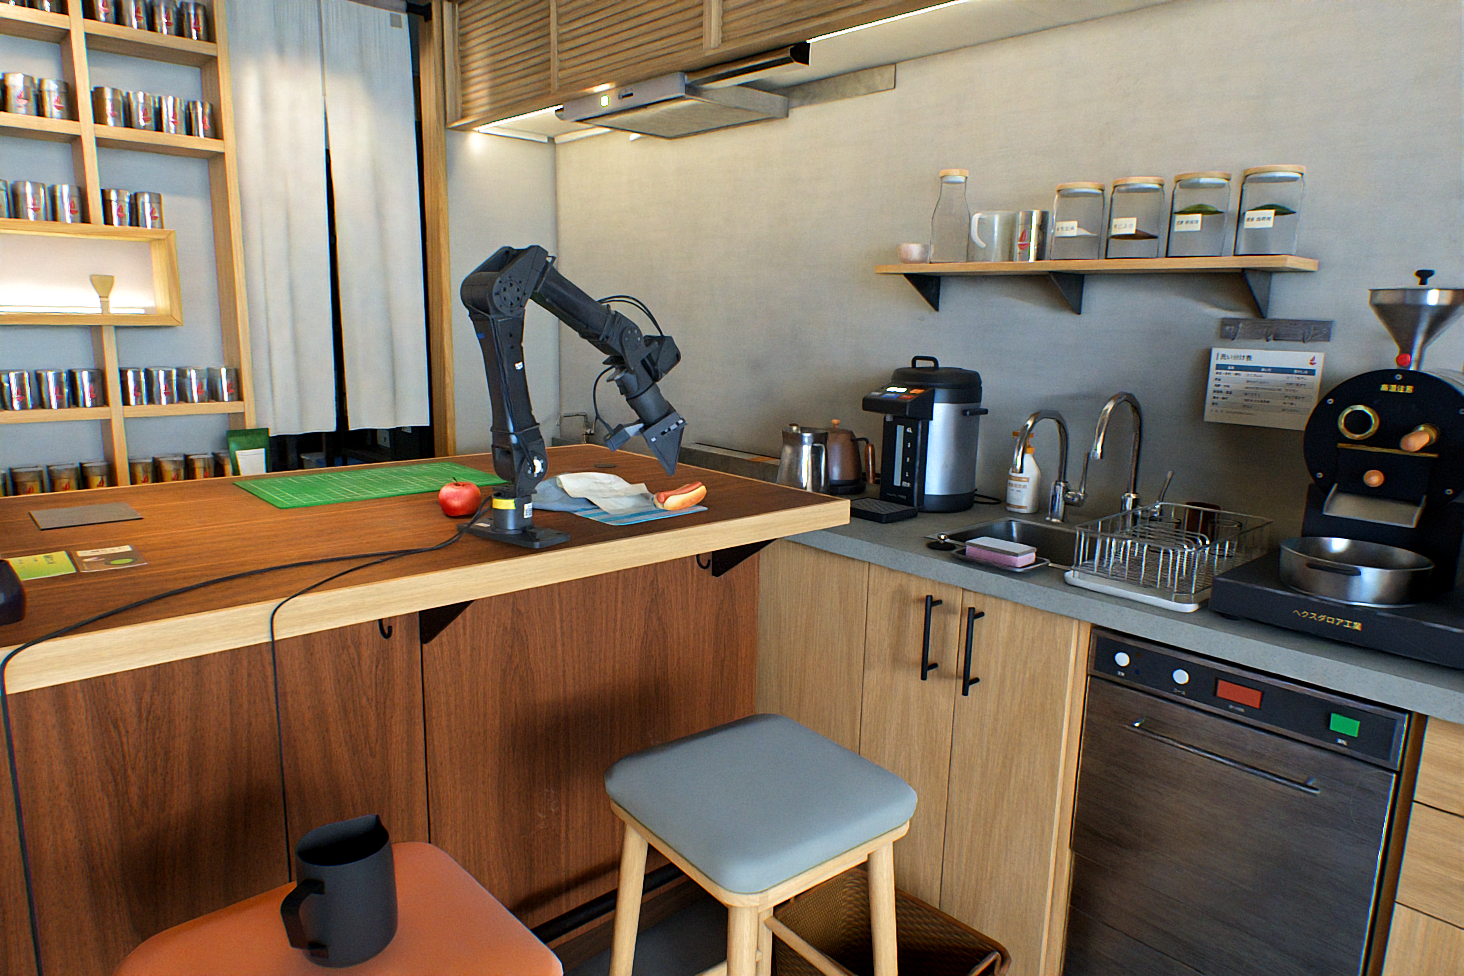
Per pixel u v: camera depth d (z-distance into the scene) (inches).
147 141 103.58
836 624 77.82
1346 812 51.59
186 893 52.45
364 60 122.24
